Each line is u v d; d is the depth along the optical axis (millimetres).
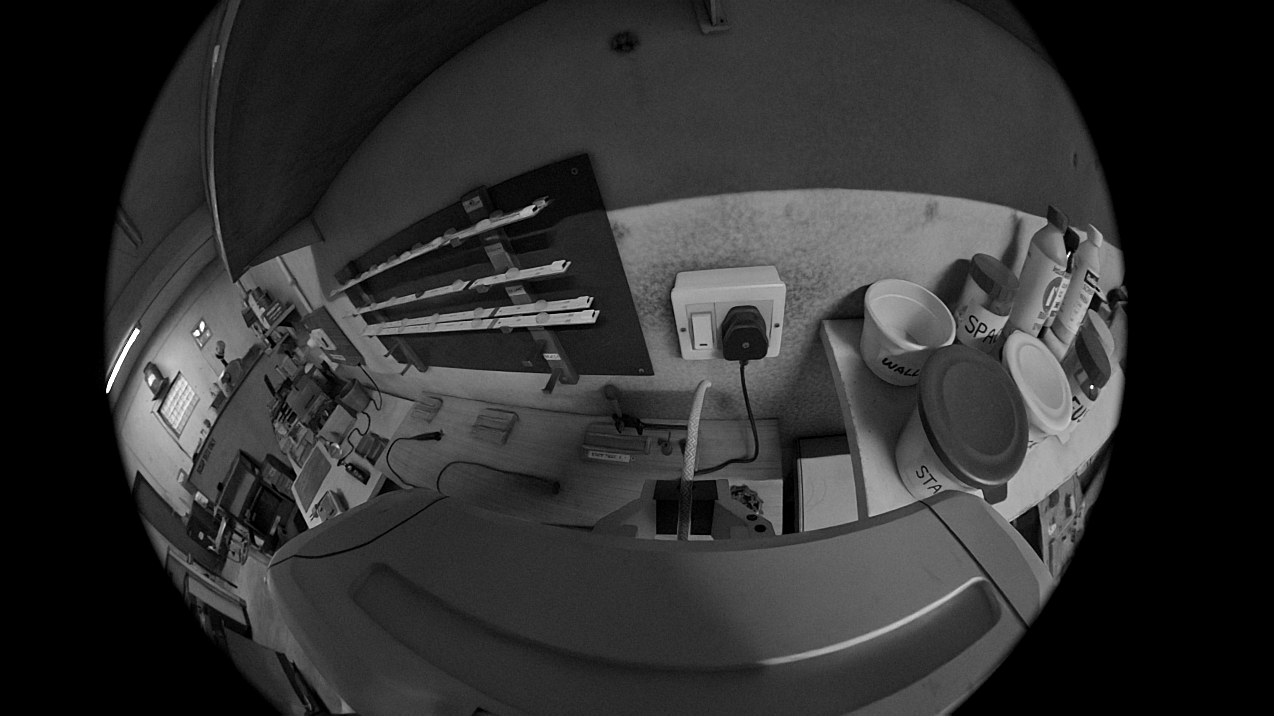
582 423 500
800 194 200
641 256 283
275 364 1643
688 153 207
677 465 378
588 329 361
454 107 211
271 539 889
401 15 74
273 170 119
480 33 150
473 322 346
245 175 81
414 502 71
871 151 152
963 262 160
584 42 160
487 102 206
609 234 269
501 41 163
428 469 489
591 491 396
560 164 232
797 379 336
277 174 131
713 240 252
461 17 112
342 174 285
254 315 1077
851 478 330
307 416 686
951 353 114
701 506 91
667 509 94
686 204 237
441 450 523
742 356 247
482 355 469
